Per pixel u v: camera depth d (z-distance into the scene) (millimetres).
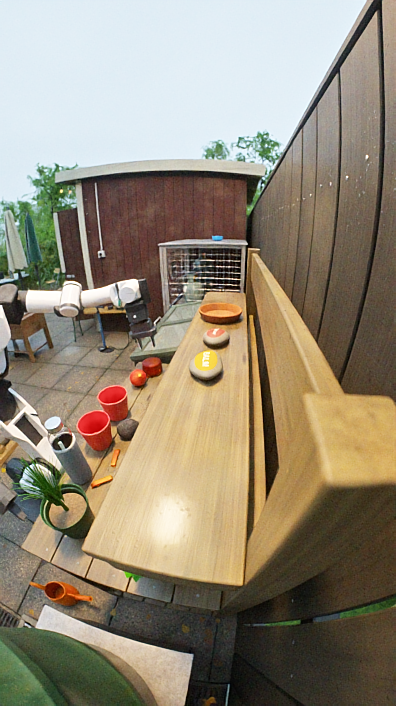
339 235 282
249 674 328
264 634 344
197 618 763
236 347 519
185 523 204
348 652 108
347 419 78
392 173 139
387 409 80
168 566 167
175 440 299
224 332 529
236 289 2787
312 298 421
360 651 97
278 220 793
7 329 717
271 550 100
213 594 366
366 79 120
